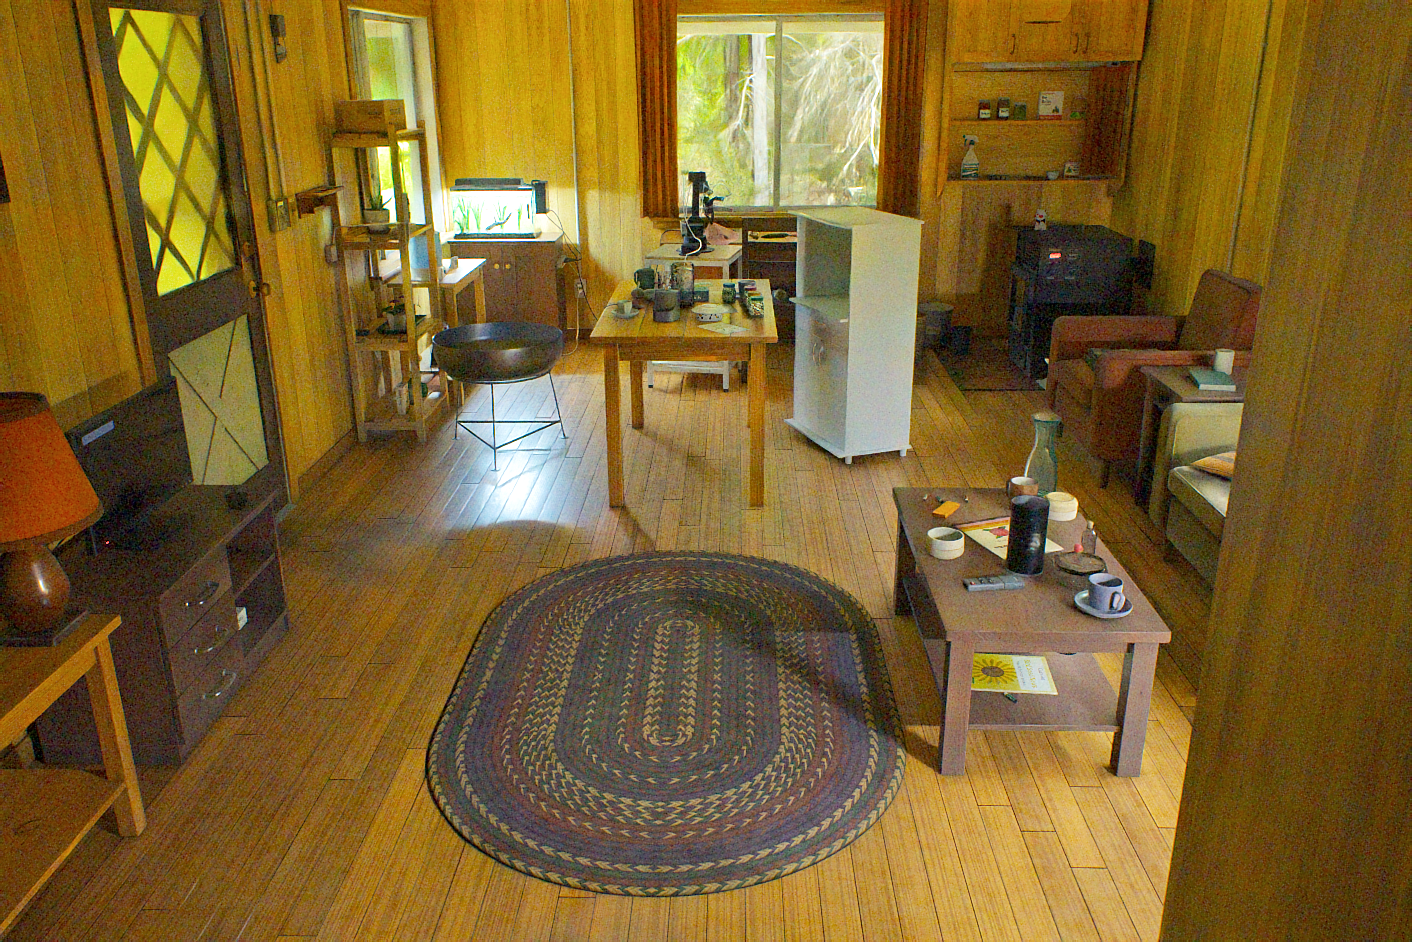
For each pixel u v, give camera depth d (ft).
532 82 23.285
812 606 12.554
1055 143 23.343
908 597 11.832
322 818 9.122
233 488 11.622
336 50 17.463
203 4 13.125
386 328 18.355
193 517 10.804
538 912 8.084
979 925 7.926
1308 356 1.267
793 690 10.875
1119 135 22.633
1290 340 1.308
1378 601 1.129
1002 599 9.583
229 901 8.221
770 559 13.757
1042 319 20.991
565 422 19.198
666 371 22.349
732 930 7.898
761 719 10.397
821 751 9.904
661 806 9.194
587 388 21.218
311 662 11.513
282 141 15.390
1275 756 1.342
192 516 10.788
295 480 15.732
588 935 7.870
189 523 10.736
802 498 15.750
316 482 16.518
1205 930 1.541
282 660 11.557
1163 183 20.925
